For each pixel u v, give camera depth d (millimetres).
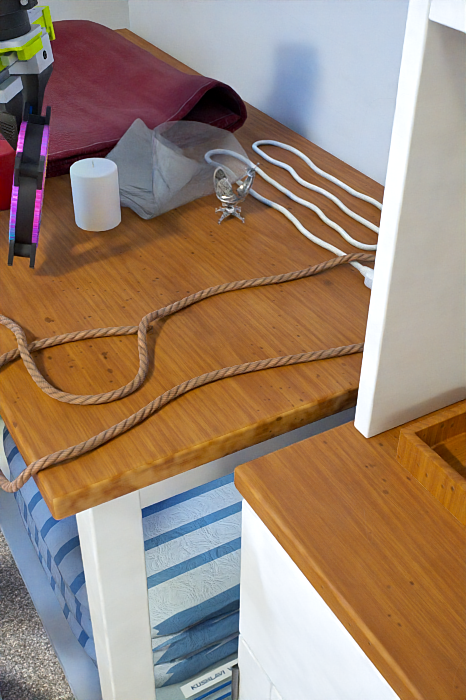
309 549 553
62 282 824
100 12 1548
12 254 792
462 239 571
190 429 648
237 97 1101
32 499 1195
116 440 637
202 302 797
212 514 1153
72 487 597
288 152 1093
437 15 449
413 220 536
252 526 622
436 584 531
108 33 1343
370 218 942
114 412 664
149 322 747
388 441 639
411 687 474
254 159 1073
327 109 1101
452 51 478
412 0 462
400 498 591
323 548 553
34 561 1305
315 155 1085
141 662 804
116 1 1552
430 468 585
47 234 904
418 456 594
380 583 531
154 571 1074
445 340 623
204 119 1119
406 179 513
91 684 1136
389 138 1005
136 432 645
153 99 1134
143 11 1517
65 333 752
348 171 1045
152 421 656
